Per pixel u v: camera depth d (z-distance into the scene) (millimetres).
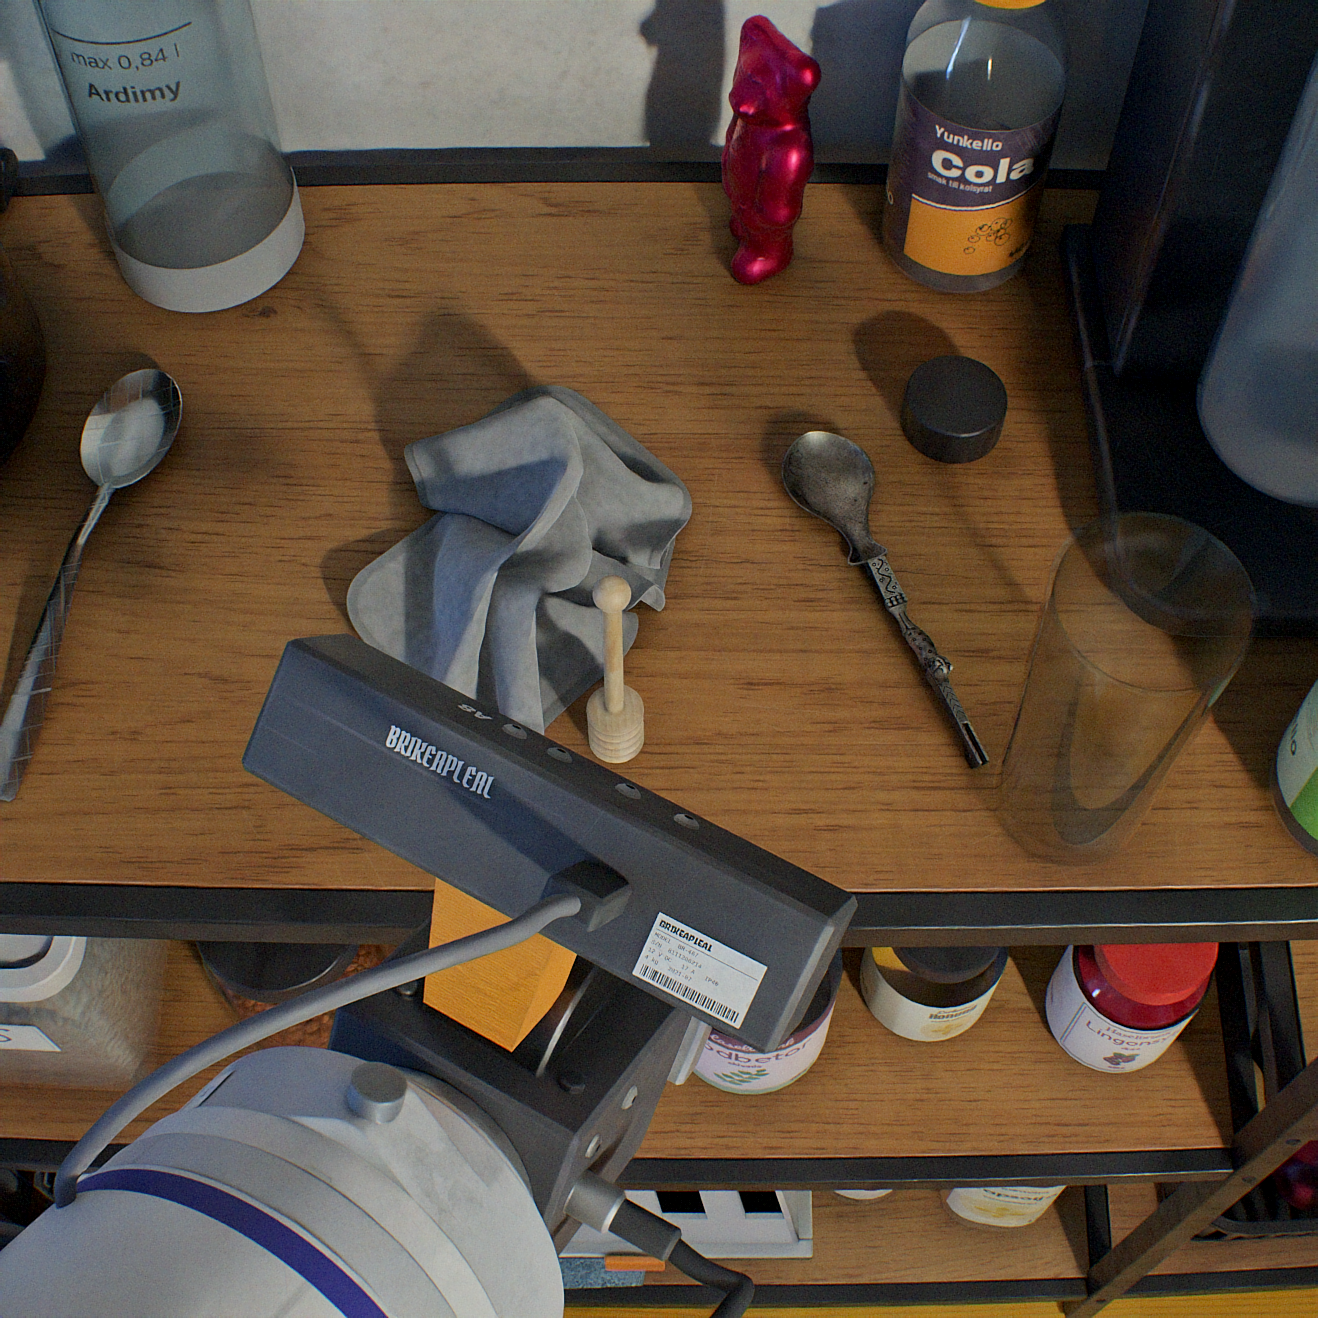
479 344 779
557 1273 367
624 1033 418
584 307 788
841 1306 1319
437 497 727
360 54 799
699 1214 1168
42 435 758
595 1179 410
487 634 687
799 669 699
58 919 652
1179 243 667
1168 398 735
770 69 704
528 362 773
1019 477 742
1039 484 741
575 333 781
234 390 768
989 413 734
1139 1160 979
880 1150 984
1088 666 698
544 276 797
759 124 724
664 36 790
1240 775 675
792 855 661
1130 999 937
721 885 347
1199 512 707
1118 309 729
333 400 765
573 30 787
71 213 822
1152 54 663
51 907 653
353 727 368
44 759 682
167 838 666
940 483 741
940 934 652
